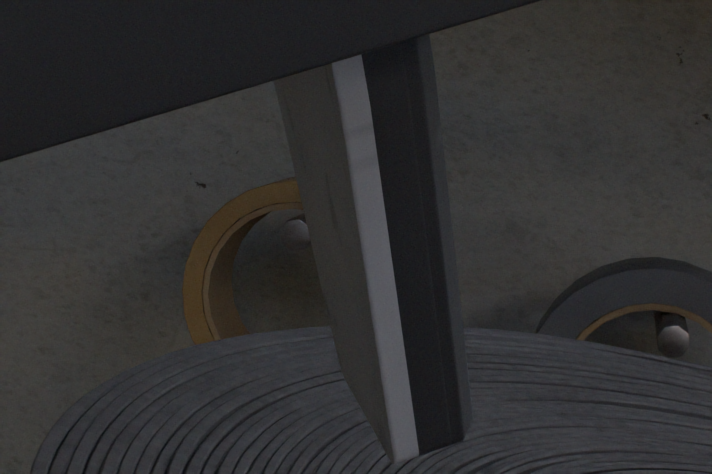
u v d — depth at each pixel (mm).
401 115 179
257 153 904
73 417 339
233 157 906
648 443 406
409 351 198
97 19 151
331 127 183
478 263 896
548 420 404
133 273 928
